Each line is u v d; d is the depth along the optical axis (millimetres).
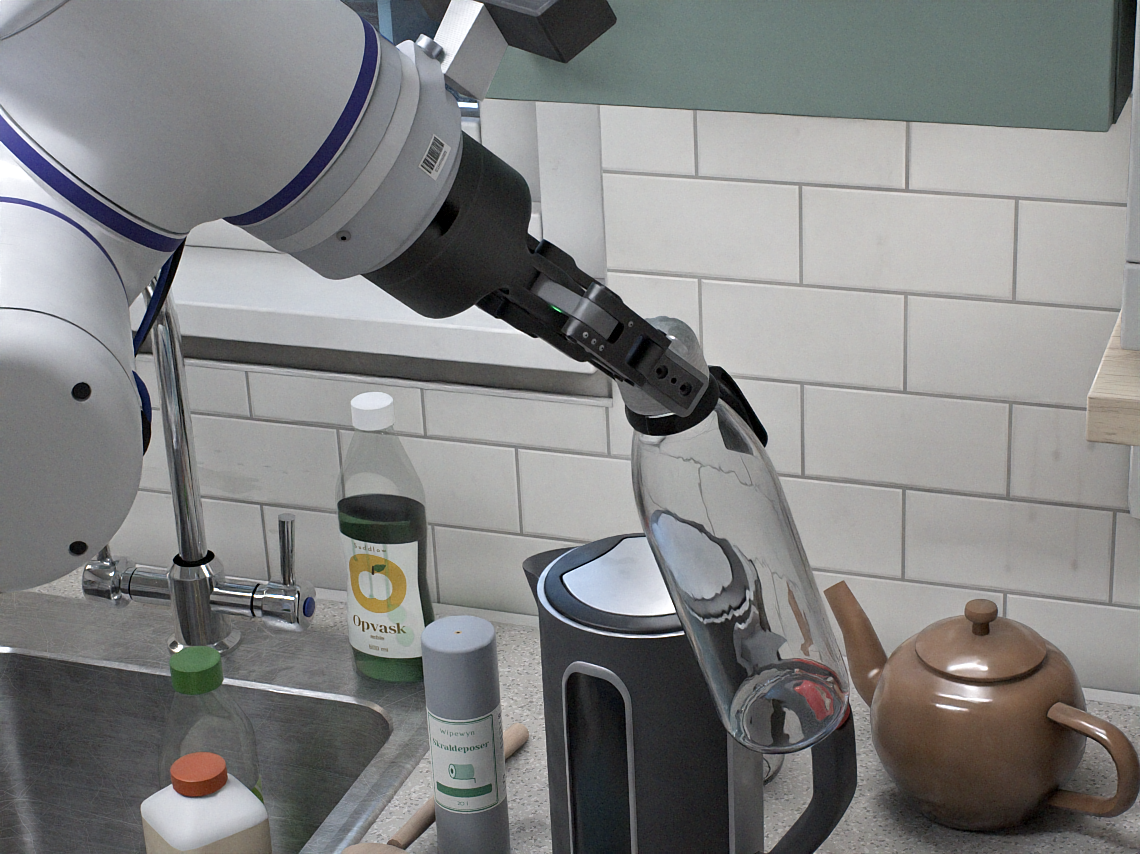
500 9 971
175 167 912
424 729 1723
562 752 1427
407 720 1738
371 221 954
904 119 1275
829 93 1284
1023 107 1250
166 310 1733
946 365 1666
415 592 1755
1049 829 1576
